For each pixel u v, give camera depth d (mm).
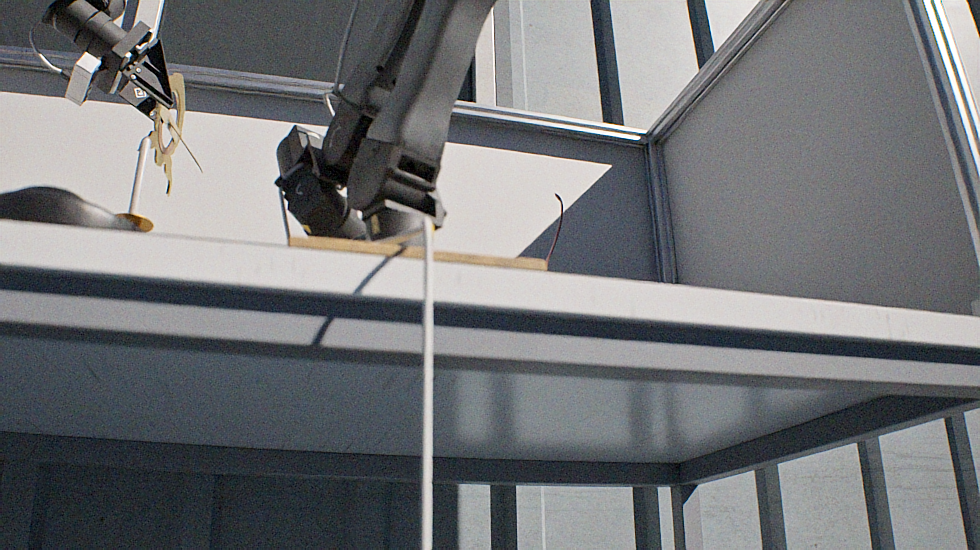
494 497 1496
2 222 504
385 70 765
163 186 1301
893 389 685
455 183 1449
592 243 1480
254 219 1323
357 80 776
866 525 1693
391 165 695
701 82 1376
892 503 1700
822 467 1715
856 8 1024
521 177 1491
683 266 1453
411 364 585
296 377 763
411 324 566
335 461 1170
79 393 834
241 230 1310
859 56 1015
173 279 523
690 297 624
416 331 565
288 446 1130
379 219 679
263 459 1143
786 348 644
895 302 925
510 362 581
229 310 535
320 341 544
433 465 1206
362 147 735
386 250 583
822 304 659
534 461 1250
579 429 1016
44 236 508
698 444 1143
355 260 561
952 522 1761
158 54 1042
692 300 624
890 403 859
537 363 584
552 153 1530
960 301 826
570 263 1452
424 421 495
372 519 1394
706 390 826
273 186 1353
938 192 868
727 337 632
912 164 911
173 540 1313
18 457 1052
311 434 1041
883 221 955
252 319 537
